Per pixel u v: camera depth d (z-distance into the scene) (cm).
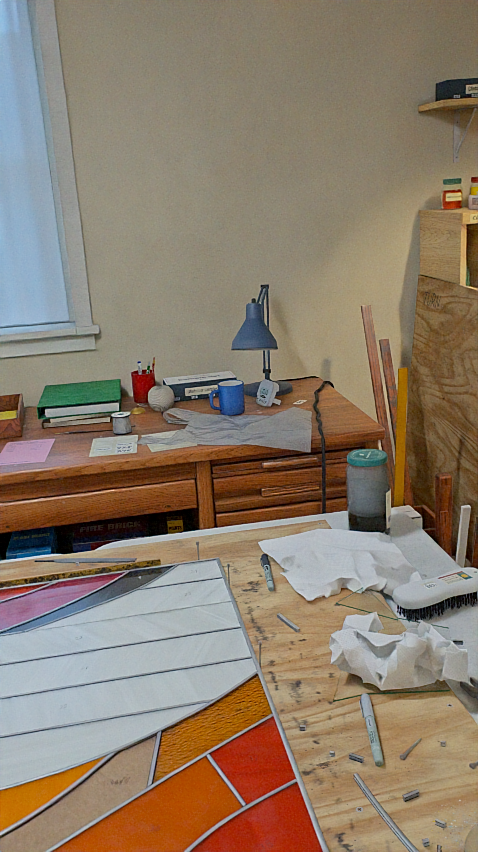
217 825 96.8
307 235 295.1
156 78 272.7
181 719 116.0
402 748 108.4
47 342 287.1
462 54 288.5
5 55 267.6
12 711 120.8
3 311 286.8
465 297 265.9
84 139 273.6
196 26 270.9
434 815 97.2
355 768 105.4
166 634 138.2
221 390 262.2
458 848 92.4
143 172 279.5
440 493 252.0
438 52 286.9
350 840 94.3
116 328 291.5
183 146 279.7
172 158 280.0
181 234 287.1
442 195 300.2
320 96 283.5
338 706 117.6
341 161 290.5
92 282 285.9
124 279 287.6
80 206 278.7
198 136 279.7
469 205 280.2
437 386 288.5
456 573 147.2
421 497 304.8
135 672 128.2
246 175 285.9
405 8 281.2
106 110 272.5
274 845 93.8
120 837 96.4
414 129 292.2
